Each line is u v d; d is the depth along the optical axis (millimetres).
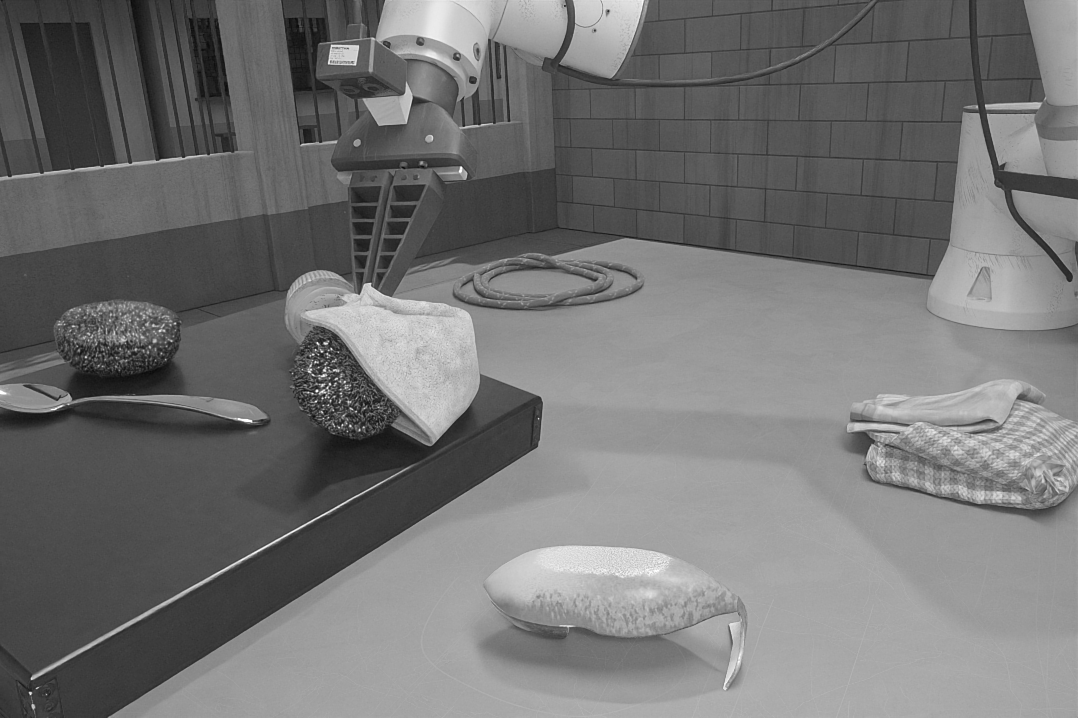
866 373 779
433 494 568
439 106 595
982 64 4245
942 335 869
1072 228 770
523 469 629
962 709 381
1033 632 428
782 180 5167
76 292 4353
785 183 5158
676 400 740
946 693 391
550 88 6262
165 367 646
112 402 571
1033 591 460
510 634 447
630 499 578
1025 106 866
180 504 488
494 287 1150
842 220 4963
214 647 446
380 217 591
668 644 433
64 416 568
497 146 6096
